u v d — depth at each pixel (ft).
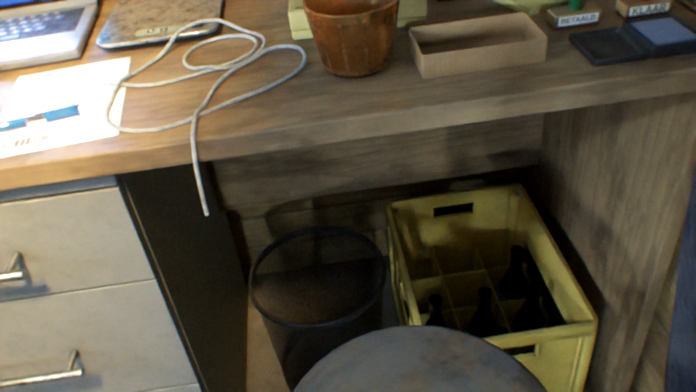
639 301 3.104
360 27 2.141
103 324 2.665
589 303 3.403
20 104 2.441
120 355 2.800
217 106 2.233
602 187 3.337
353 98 2.213
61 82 2.565
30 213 2.268
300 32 2.624
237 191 4.142
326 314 4.690
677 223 2.739
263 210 4.687
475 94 2.149
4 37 2.890
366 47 2.209
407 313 4.522
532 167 4.415
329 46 2.230
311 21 2.207
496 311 4.131
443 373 2.259
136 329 2.707
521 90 2.140
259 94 2.309
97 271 2.476
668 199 2.705
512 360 2.274
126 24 2.861
